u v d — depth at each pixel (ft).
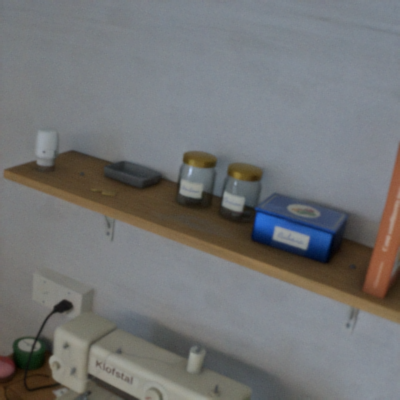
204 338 4.574
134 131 4.473
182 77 4.147
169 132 4.312
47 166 4.301
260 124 3.918
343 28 3.451
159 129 4.352
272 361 4.291
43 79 4.824
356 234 3.729
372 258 3.070
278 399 4.336
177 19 4.053
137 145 4.488
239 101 3.960
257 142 3.962
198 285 4.490
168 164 4.382
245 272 4.246
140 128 4.438
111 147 4.621
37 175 4.231
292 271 3.281
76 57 4.595
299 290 4.045
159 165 4.426
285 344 4.200
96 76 4.537
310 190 3.836
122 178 4.247
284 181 3.923
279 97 3.799
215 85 4.026
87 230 4.951
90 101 4.624
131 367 3.896
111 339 4.127
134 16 4.230
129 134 4.503
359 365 3.914
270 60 3.768
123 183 4.251
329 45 3.529
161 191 4.184
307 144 3.773
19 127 5.090
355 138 3.587
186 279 4.536
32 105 4.953
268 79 3.809
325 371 4.070
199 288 4.492
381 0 3.272
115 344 4.078
